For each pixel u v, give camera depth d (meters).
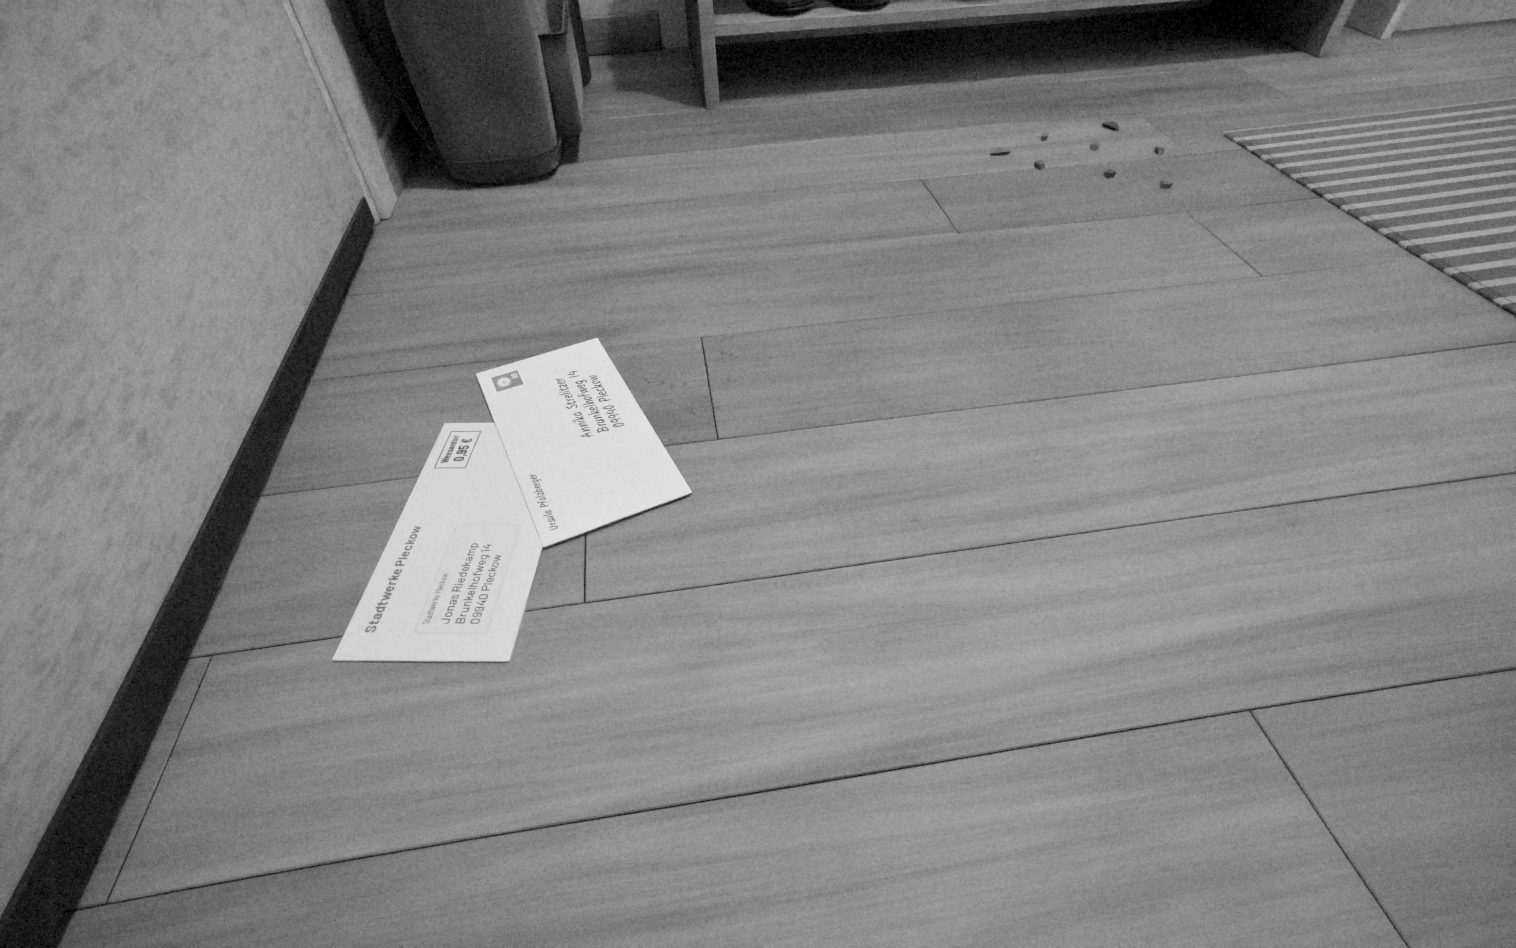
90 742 0.388
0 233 0.377
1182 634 0.465
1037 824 0.388
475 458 0.585
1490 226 0.795
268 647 0.473
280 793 0.408
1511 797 0.395
